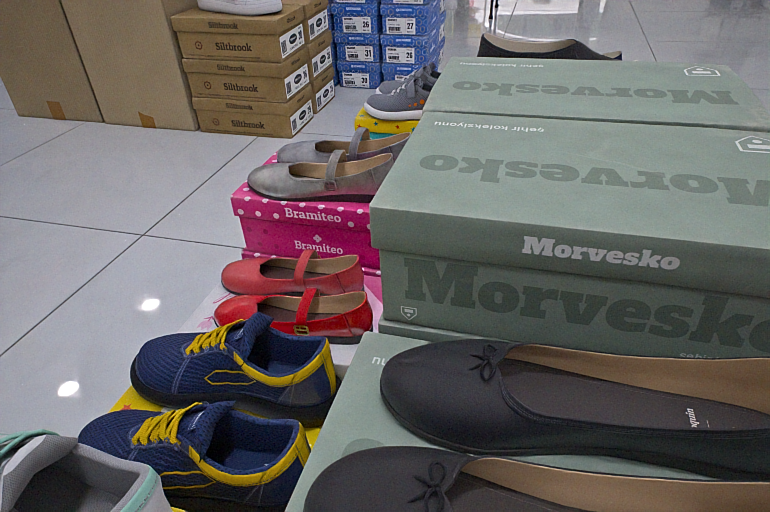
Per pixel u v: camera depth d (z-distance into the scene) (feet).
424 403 1.086
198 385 1.726
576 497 0.950
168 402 1.747
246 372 1.625
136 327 3.019
